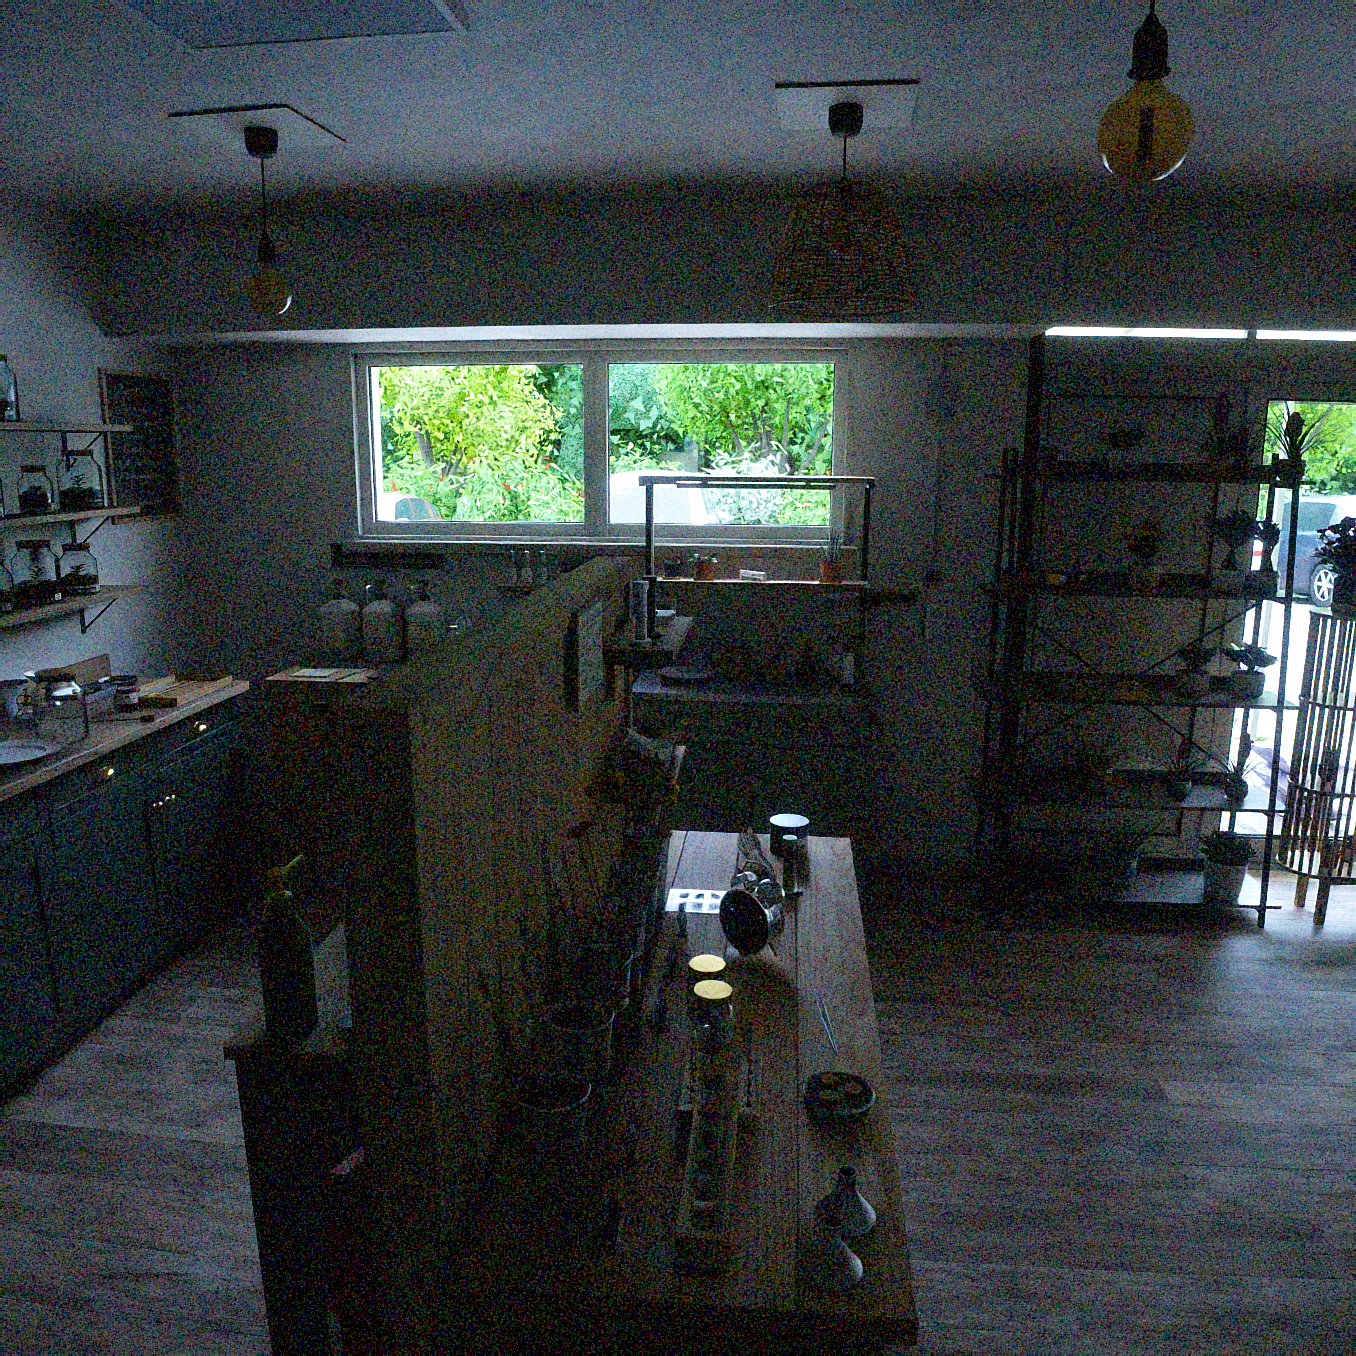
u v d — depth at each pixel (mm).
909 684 4389
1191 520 4339
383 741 976
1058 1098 2939
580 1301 1089
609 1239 1130
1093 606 4459
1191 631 4434
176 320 3911
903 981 3613
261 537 4563
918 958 3779
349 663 4412
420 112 2653
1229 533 3915
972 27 2080
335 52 2226
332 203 3647
